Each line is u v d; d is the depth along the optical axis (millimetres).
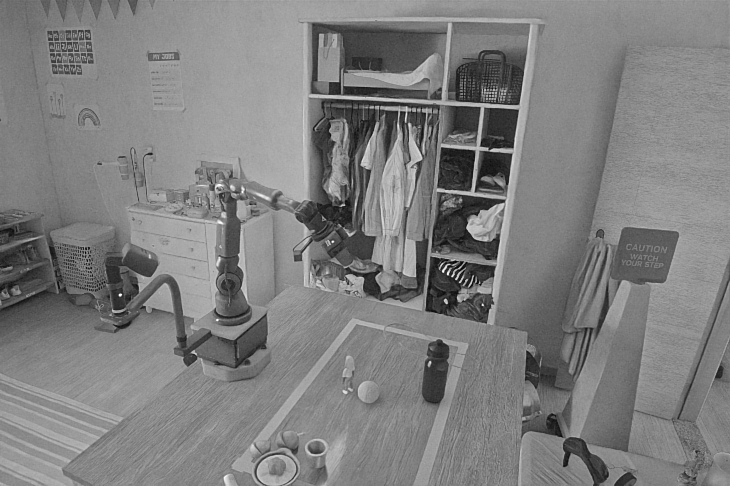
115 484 1046
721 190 2157
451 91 2631
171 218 3162
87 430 2360
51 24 3477
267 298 3439
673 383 2528
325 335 1732
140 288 3494
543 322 2924
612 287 2449
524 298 2915
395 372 1527
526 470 1569
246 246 3044
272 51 2942
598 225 2492
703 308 2345
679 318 2418
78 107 3650
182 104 3302
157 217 3197
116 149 3655
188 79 3219
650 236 1917
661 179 2275
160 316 3559
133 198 3762
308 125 2497
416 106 2726
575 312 2584
